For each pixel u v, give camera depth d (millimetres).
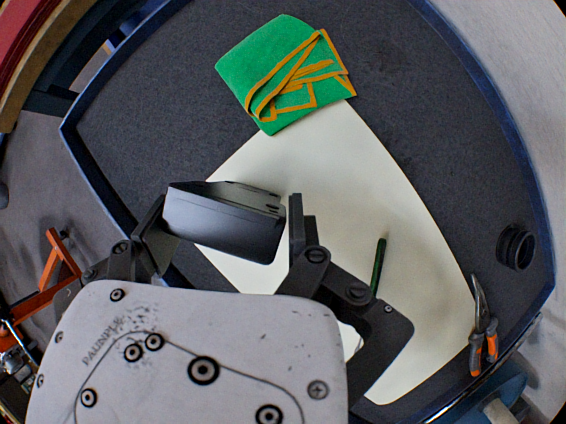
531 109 174
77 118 230
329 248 246
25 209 1099
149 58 223
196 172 243
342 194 238
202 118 234
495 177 233
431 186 239
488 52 182
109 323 55
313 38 206
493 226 243
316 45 213
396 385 278
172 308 63
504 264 234
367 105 228
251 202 130
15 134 1016
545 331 324
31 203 1090
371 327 72
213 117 234
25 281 1198
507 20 119
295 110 212
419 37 211
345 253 247
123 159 242
